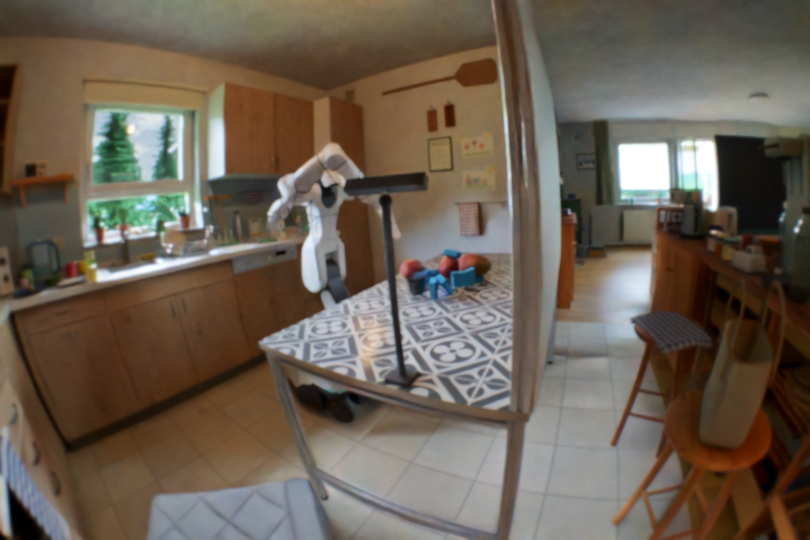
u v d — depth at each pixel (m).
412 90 2.838
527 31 0.440
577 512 0.754
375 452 1.189
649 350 0.986
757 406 0.331
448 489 0.966
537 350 0.459
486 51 2.483
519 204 0.443
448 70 2.658
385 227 0.578
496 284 1.292
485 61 2.485
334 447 1.204
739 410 0.356
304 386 1.465
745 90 2.512
